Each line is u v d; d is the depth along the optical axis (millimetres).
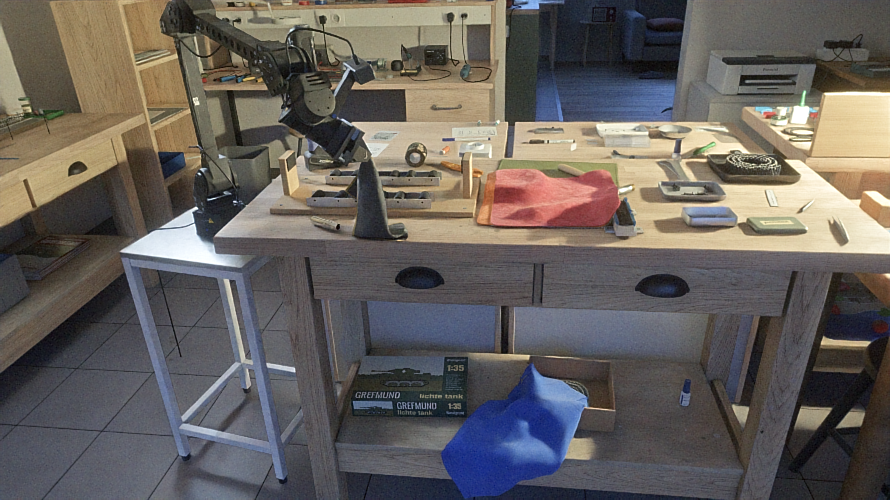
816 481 1702
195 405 1870
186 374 2227
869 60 3249
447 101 3069
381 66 3337
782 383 1287
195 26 1292
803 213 1243
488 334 1914
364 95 3779
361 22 3370
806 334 1230
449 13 3256
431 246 1180
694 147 1816
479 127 2084
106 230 3355
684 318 1805
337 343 2002
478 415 1584
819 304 1197
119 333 2480
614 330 1852
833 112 1501
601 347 1884
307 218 1301
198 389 2146
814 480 1708
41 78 2885
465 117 3093
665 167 1517
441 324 1919
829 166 1559
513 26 4748
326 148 1092
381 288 1302
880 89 3341
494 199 1334
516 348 1924
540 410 1526
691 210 1245
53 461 1861
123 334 2472
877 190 1628
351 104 3815
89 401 2106
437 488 1722
